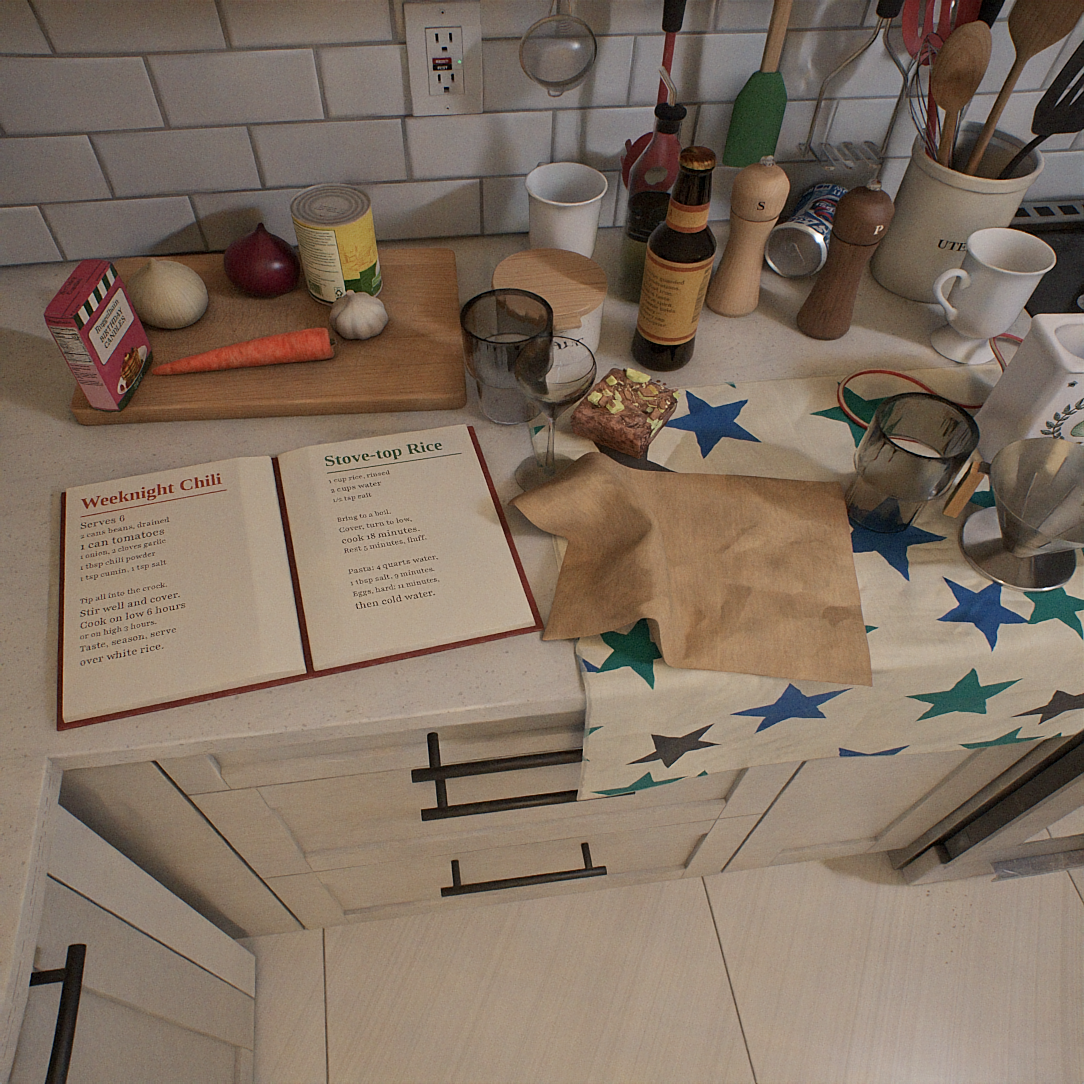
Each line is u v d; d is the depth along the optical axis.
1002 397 0.824
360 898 1.251
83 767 0.679
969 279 0.873
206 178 0.949
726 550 0.780
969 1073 1.336
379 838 1.040
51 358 0.914
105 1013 0.793
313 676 0.699
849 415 0.886
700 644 0.718
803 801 1.127
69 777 0.761
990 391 0.918
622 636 0.730
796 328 0.972
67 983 0.628
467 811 0.855
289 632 0.712
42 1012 0.683
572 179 0.945
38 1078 0.671
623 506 0.743
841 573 0.770
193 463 0.833
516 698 0.695
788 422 0.884
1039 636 0.738
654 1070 1.329
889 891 1.495
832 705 0.770
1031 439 0.754
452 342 0.912
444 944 1.429
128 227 0.984
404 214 1.019
